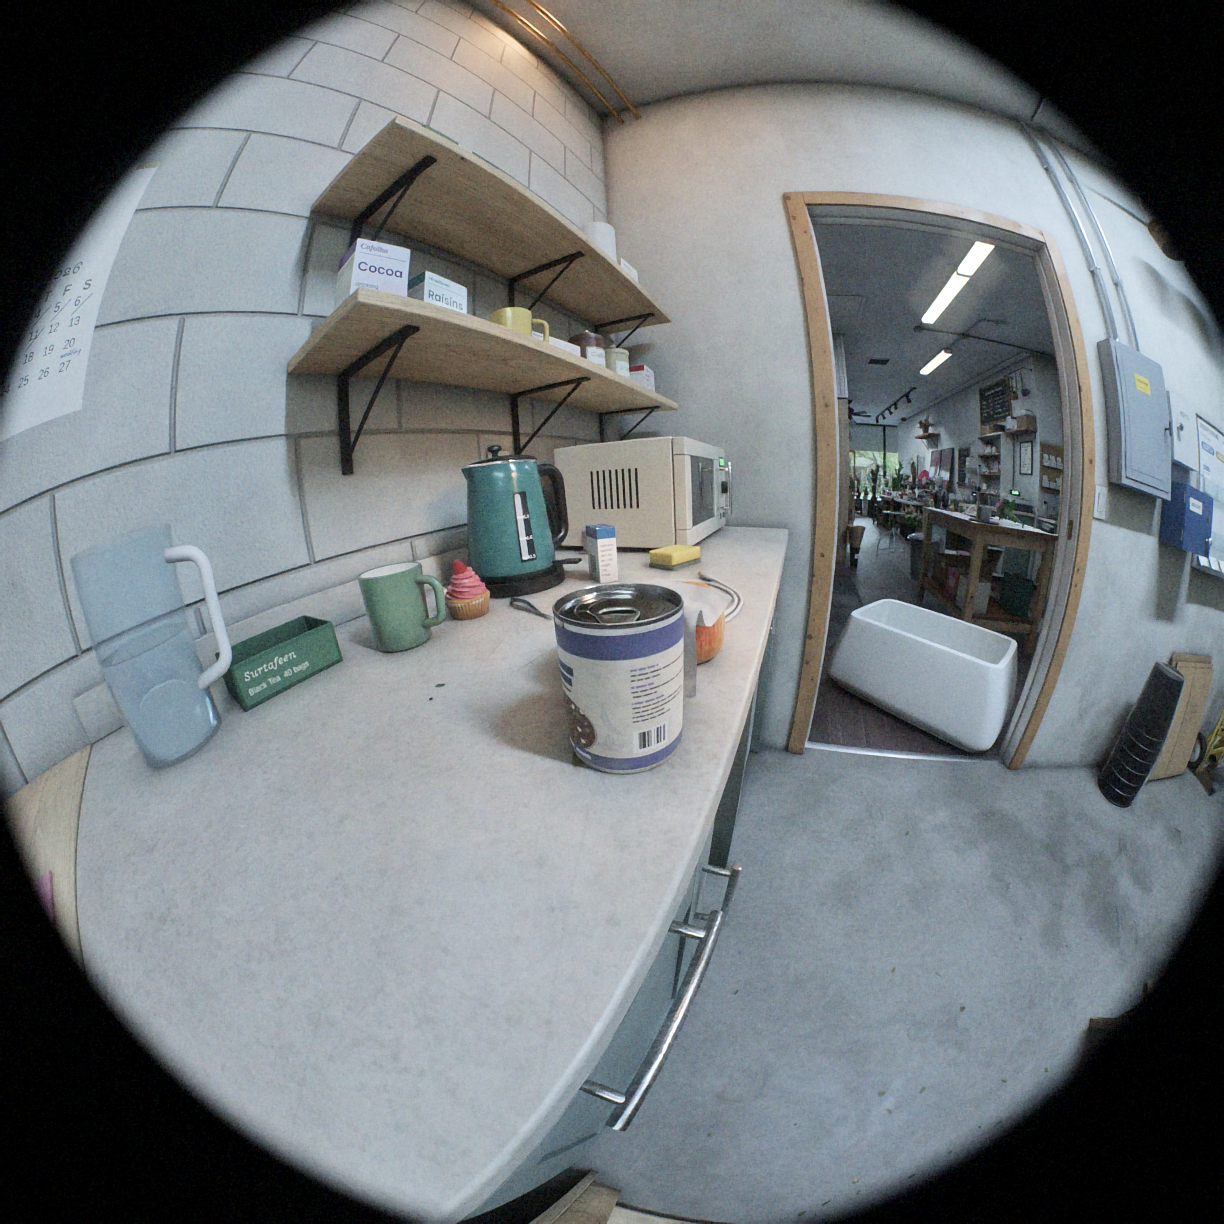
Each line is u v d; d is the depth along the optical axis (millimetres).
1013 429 2975
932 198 533
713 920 201
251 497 360
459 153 272
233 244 185
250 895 98
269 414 357
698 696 299
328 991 70
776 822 1095
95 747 121
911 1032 317
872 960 556
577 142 767
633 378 1074
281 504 406
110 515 164
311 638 341
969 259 1259
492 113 437
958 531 2084
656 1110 299
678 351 1163
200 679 207
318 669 349
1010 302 1542
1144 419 338
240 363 289
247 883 104
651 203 972
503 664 370
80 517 118
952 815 908
